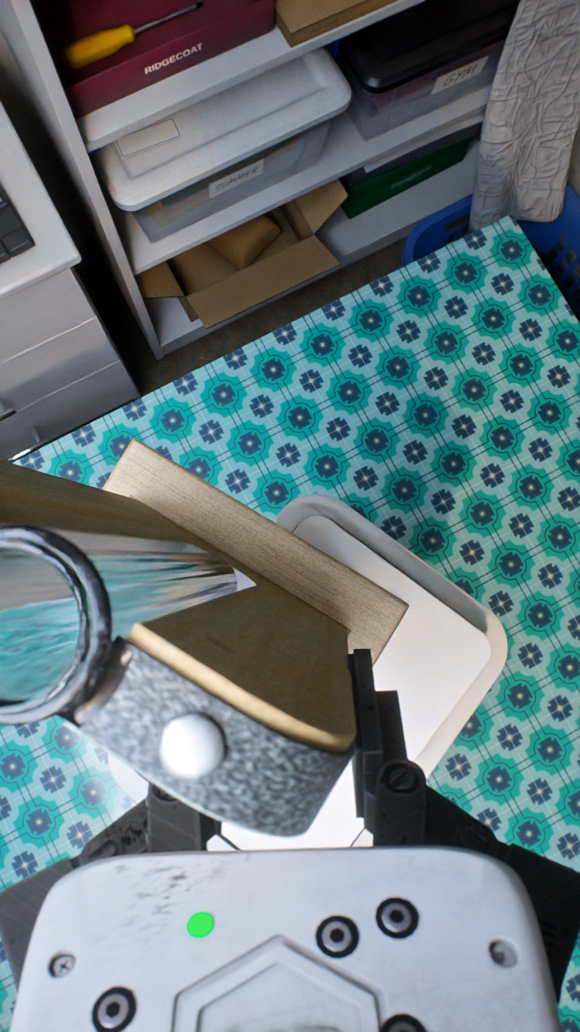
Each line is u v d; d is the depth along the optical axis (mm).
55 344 1258
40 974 143
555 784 819
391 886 152
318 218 1574
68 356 1321
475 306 899
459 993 135
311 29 1007
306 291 1775
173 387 877
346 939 143
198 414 872
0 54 1214
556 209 1536
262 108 1181
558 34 1212
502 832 810
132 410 872
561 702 832
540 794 817
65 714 123
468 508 862
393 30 1207
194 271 1701
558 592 850
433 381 884
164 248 1358
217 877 156
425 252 1597
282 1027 132
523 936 144
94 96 974
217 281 1570
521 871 176
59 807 805
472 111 1417
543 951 144
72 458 862
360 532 502
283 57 1027
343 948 142
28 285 1042
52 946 147
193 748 121
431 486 865
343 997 136
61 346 1275
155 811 187
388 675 470
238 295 1532
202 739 121
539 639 842
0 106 1067
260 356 884
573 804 816
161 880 156
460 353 890
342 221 1730
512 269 907
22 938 170
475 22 1204
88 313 1218
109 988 139
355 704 210
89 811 805
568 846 810
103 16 1021
